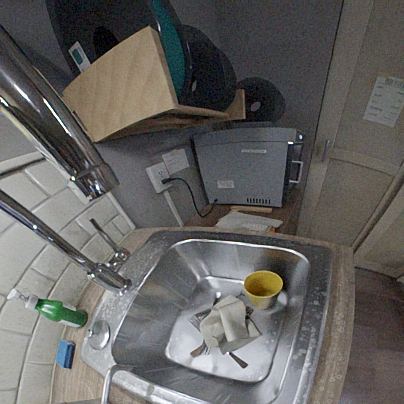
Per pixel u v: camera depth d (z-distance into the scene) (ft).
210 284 1.370
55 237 0.245
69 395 0.447
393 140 0.782
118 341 0.688
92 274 0.524
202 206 1.928
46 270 0.417
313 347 0.680
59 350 0.506
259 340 1.182
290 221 2.192
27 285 0.305
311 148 1.363
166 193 1.155
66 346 0.528
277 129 0.653
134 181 0.722
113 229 0.854
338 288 0.825
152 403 0.535
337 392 0.607
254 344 1.168
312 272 0.853
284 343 0.897
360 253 3.872
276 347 1.150
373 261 4.047
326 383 0.625
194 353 1.081
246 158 1.093
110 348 0.629
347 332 0.725
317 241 0.976
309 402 0.589
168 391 0.573
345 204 2.612
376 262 4.047
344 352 0.685
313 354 0.667
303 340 0.698
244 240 0.946
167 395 0.564
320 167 1.838
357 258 4.107
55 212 0.300
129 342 0.772
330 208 2.833
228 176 1.387
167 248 0.919
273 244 0.935
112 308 0.726
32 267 0.311
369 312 3.893
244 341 1.147
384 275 4.457
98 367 0.570
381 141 0.889
